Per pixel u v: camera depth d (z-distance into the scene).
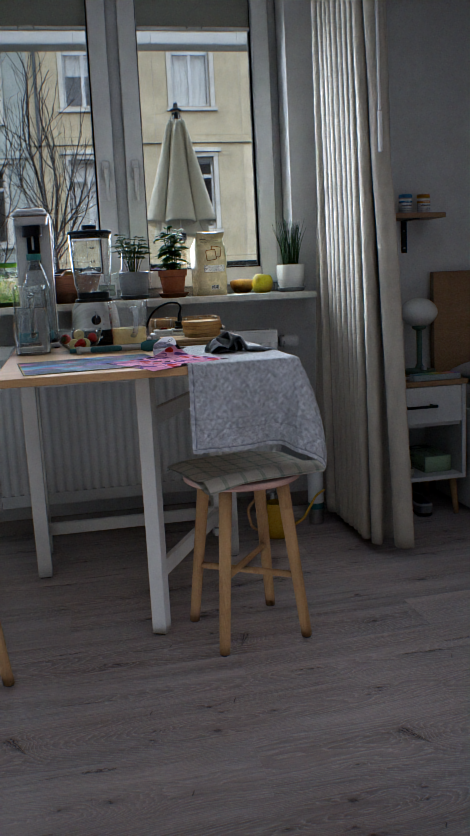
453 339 3.293
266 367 1.865
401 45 3.115
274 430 1.917
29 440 2.533
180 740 1.651
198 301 2.908
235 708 1.767
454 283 3.255
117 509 3.171
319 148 2.835
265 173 3.182
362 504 2.716
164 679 1.913
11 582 2.595
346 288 2.728
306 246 3.163
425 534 2.870
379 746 1.593
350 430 2.811
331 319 2.899
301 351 3.227
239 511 3.262
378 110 2.400
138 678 1.923
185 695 1.833
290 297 2.977
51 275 2.611
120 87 3.035
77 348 2.264
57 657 2.051
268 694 1.820
